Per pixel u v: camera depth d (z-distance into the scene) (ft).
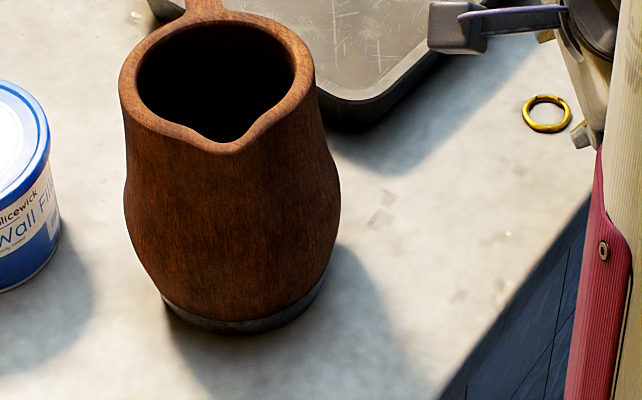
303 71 2.372
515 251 2.833
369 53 3.203
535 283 2.861
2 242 2.692
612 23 1.891
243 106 2.695
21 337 2.746
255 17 2.486
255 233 2.437
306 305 2.743
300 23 3.278
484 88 3.134
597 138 2.543
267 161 2.339
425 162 2.998
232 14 2.496
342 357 2.685
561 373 4.009
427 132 3.054
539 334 3.542
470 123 3.067
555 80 3.142
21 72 3.231
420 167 2.990
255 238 2.445
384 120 3.083
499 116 3.077
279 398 2.631
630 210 0.831
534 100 3.086
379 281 2.798
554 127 3.029
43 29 3.324
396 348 2.693
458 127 3.060
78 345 2.728
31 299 2.805
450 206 2.916
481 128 3.056
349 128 3.072
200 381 2.663
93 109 3.143
